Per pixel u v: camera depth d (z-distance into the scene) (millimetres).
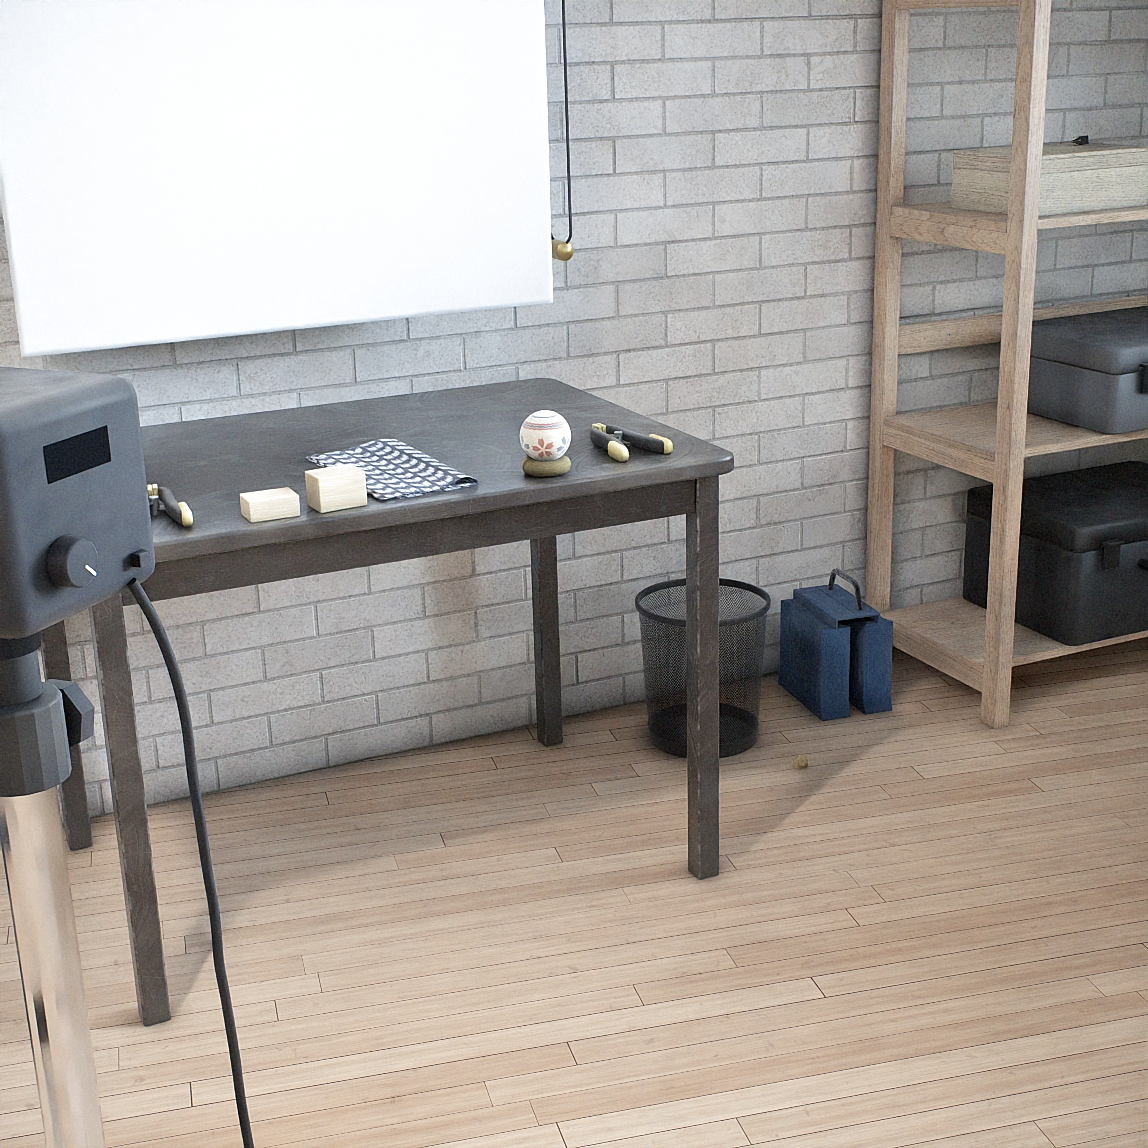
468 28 2787
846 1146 2127
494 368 3166
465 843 2935
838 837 2918
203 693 3095
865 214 3424
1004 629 3271
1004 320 3111
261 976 2544
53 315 2630
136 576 943
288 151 2716
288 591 3112
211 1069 2321
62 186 2583
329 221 2776
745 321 3372
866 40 3314
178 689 974
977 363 3651
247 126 2677
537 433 2440
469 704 3343
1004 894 2716
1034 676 3590
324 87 2712
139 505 937
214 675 3095
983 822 2957
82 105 2563
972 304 3602
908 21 3274
